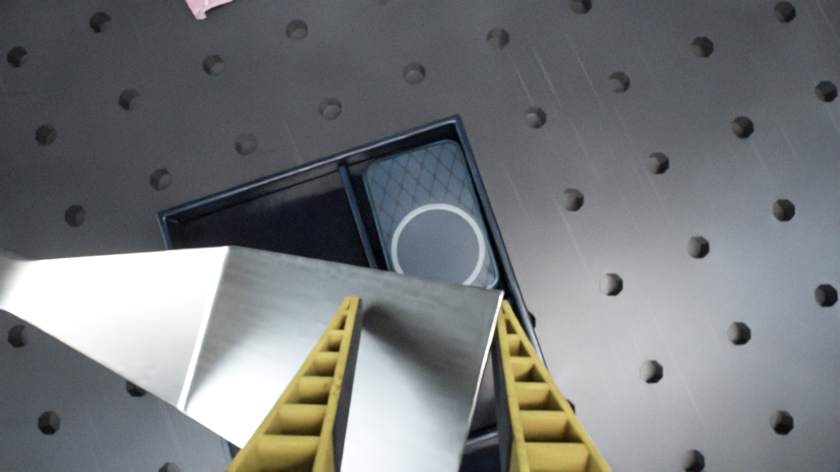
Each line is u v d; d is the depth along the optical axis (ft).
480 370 0.598
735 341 1.237
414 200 1.159
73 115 1.276
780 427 1.214
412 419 0.626
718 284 1.210
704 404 1.187
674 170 1.236
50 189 1.261
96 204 1.255
